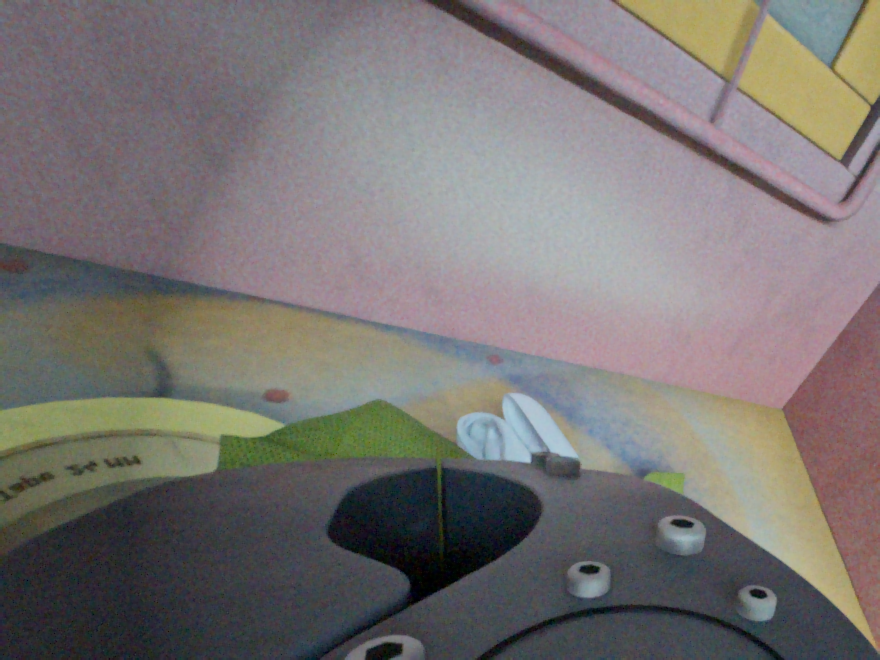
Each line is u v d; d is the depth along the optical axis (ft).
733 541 0.190
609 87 0.559
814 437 1.193
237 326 0.617
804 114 0.698
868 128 0.742
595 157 0.651
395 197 0.611
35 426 0.396
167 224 0.550
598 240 0.757
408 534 0.221
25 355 0.470
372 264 0.673
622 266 0.810
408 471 0.214
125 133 0.473
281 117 0.507
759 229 0.830
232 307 0.627
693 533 0.166
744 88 0.644
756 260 0.885
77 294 0.528
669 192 0.726
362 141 0.550
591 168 0.661
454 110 0.555
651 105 0.587
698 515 0.211
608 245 0.769
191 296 0.603
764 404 1.281
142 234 0.550
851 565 1.057
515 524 0.222
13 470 0.383
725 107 0.623
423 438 0.554
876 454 1.011
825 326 1.095
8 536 0.394
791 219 0.832
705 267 0.864
